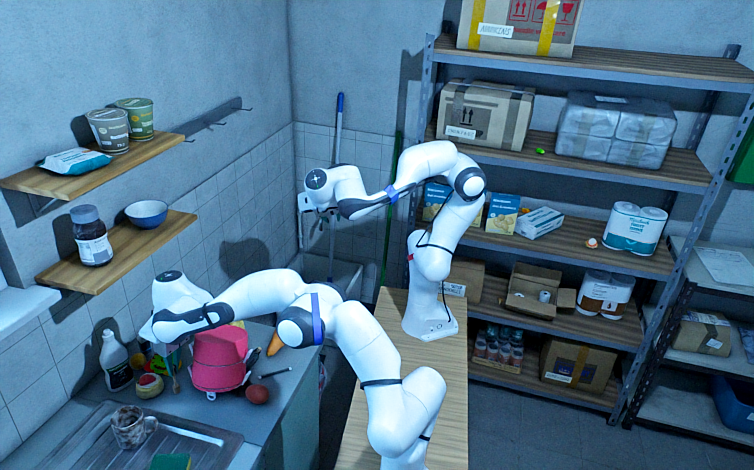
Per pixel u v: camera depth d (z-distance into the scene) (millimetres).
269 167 2609
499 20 1943
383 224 2969
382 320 2005
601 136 2062
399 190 1557
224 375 1560
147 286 1839
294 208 3035
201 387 1562
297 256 3176
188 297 1384
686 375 2890
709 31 2125
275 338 1796
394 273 3123
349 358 1179
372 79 2575
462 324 2015
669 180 2025
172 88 1787
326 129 2766
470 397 2799
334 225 2866
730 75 1833
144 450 1454
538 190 2633
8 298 1334
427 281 1845
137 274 1775
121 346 1578
